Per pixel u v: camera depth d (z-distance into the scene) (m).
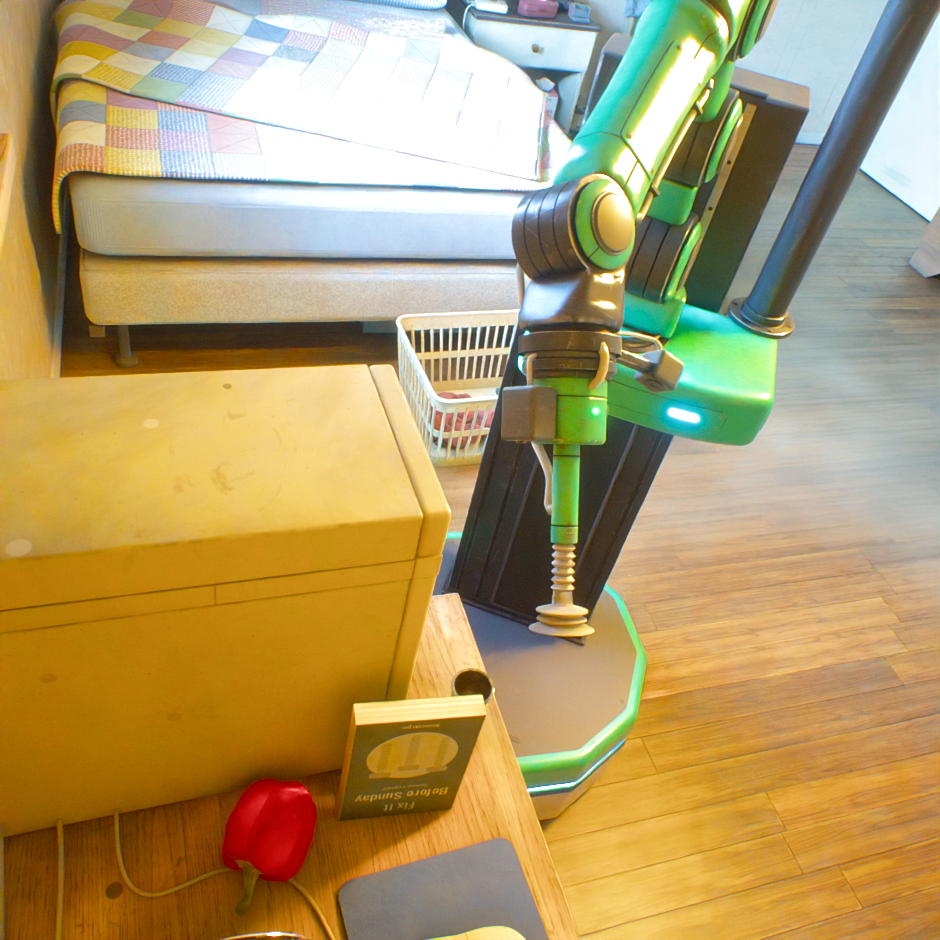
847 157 0.964
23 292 1.867
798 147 4.721
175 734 0.699
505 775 0.867
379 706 0.699
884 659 2.075
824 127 4.753
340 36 2.755
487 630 1.616
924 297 3.604
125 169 1.933
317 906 0.743
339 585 0.625
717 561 2.221
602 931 1.495
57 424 0.602
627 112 0.583
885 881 1.656
